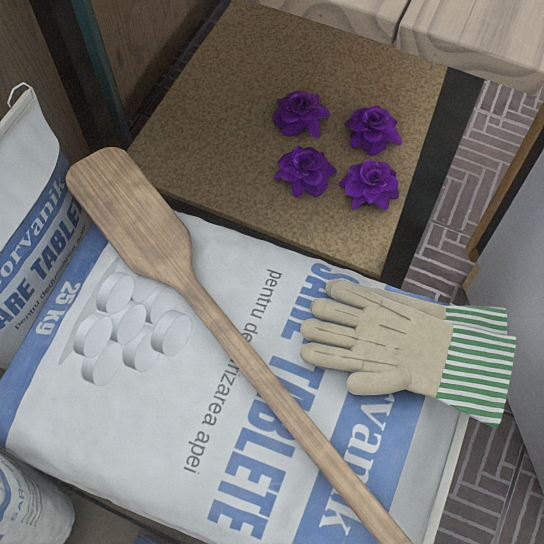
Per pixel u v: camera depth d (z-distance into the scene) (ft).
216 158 4.020
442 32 1.864
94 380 2.517
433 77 4.322
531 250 3.341
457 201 4.695
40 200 2.793
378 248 3.744
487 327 2.637
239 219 3.829
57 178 2.896
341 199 3.890
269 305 2.659
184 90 4.263
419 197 2.839
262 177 3.958
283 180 3.949
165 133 4.106
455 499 3.779
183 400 2.483
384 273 3.559
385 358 2.469
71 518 3.018
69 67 3.135
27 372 2.708
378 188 3.781
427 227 4.597
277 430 2.431
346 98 4.236
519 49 1.837
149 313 2.633
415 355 2.485
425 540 2.479
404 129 4.125
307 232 3.790
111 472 2.420
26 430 2.508
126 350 2.560
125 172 2.886
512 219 3.474
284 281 2.731
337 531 2.334
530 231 3.309
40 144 2.830
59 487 3.351
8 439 2.574
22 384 2.684
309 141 4.079
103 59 4.011
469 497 3.784
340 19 1.967
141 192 2.836
